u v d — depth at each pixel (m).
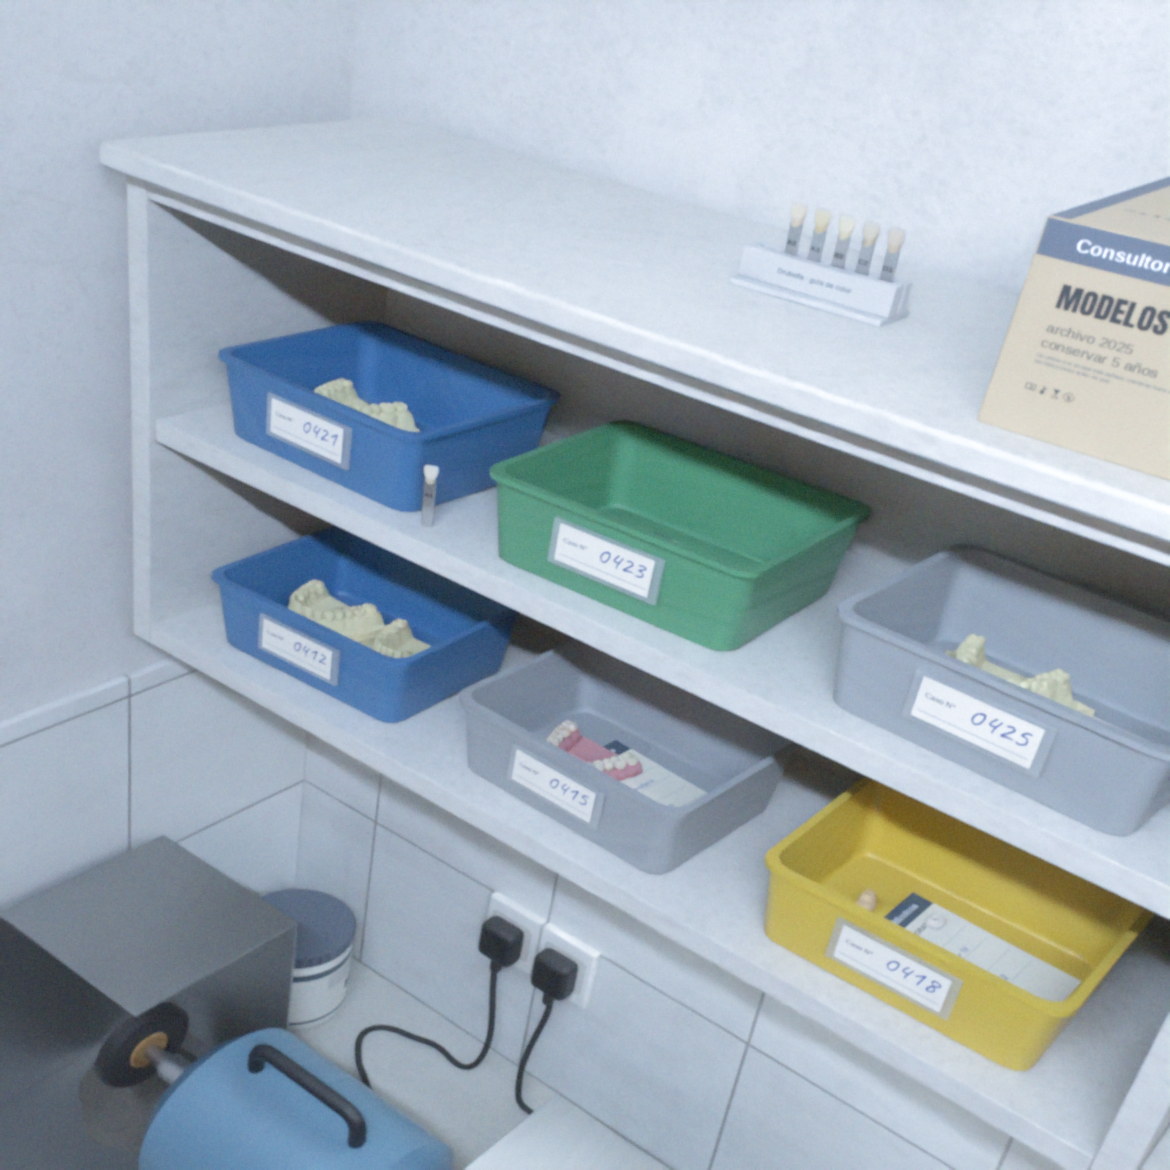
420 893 1.415
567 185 0.964
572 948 1.297
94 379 1.059
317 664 1.035
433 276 0.793
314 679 1.055
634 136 0.984
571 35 0.985
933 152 0.870
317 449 0.952
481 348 1.101
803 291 0.797
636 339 0.729
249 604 1.058
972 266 0.880
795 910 0.857
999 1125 0.801
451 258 0.791
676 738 1.034
